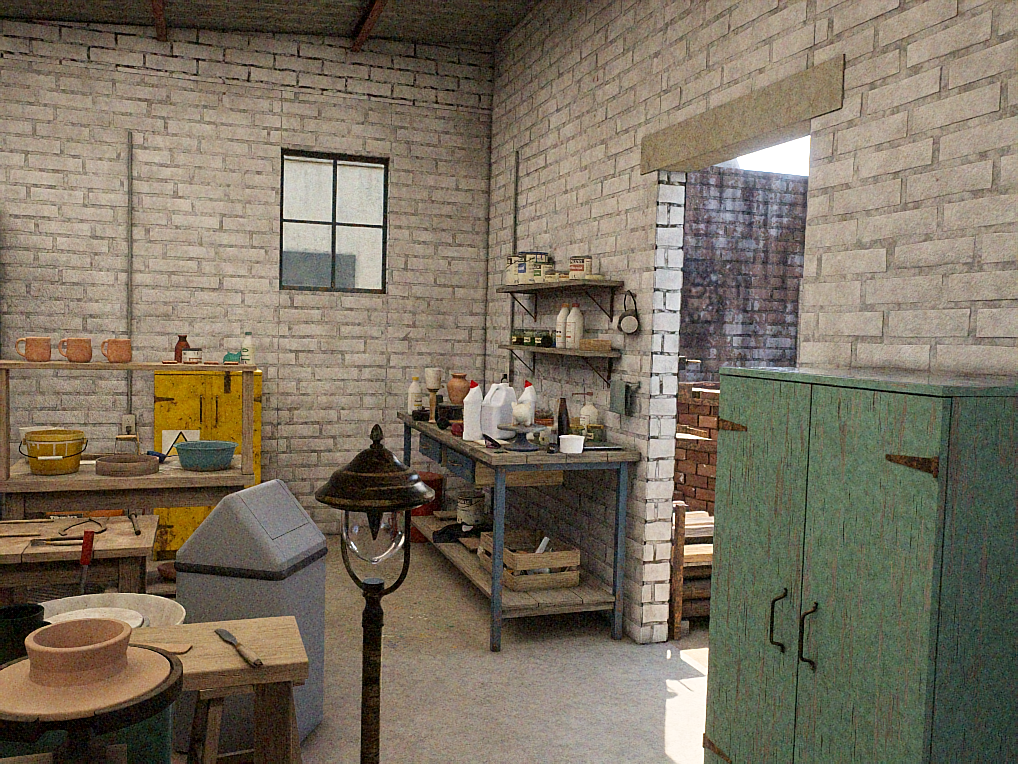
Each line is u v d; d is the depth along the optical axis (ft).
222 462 11.224
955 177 7.420
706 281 21.513
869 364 8.365
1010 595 6.008
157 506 10.783
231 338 17.892
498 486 12.127
